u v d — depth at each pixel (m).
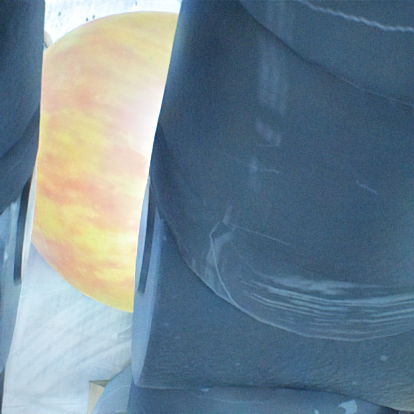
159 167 0.057
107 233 0.212
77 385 0.274
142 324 0.064
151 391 0.068
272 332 0.060
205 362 0.061
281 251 0.050
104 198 0.209
